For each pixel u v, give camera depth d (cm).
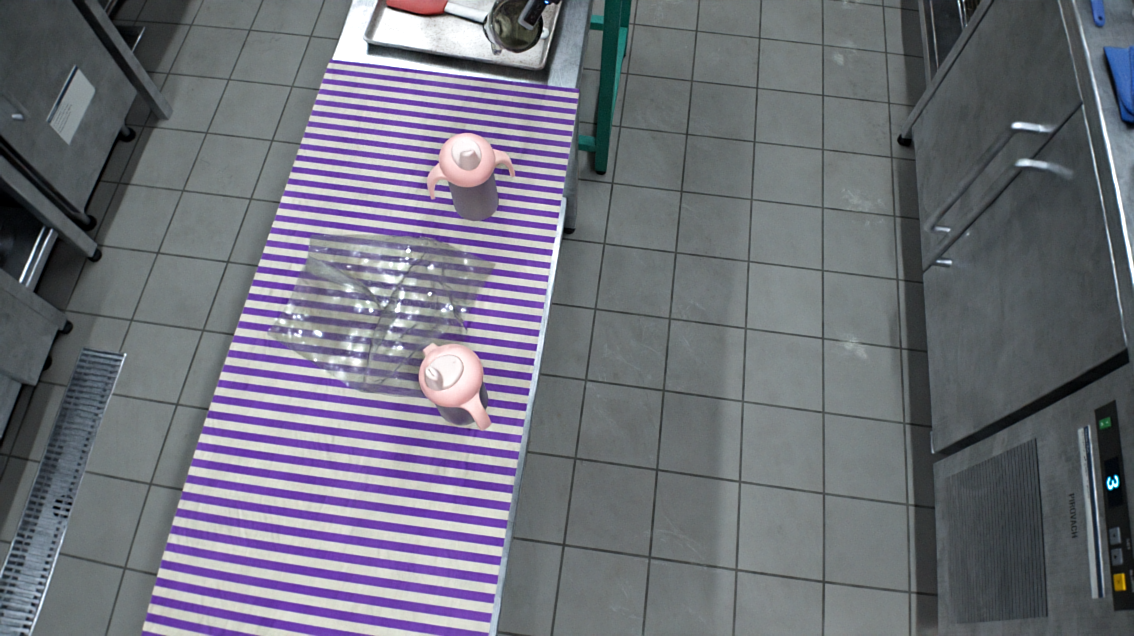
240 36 236.3
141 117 223.0
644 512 177.9
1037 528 124.8
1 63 156.1
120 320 196.0
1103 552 106.2
